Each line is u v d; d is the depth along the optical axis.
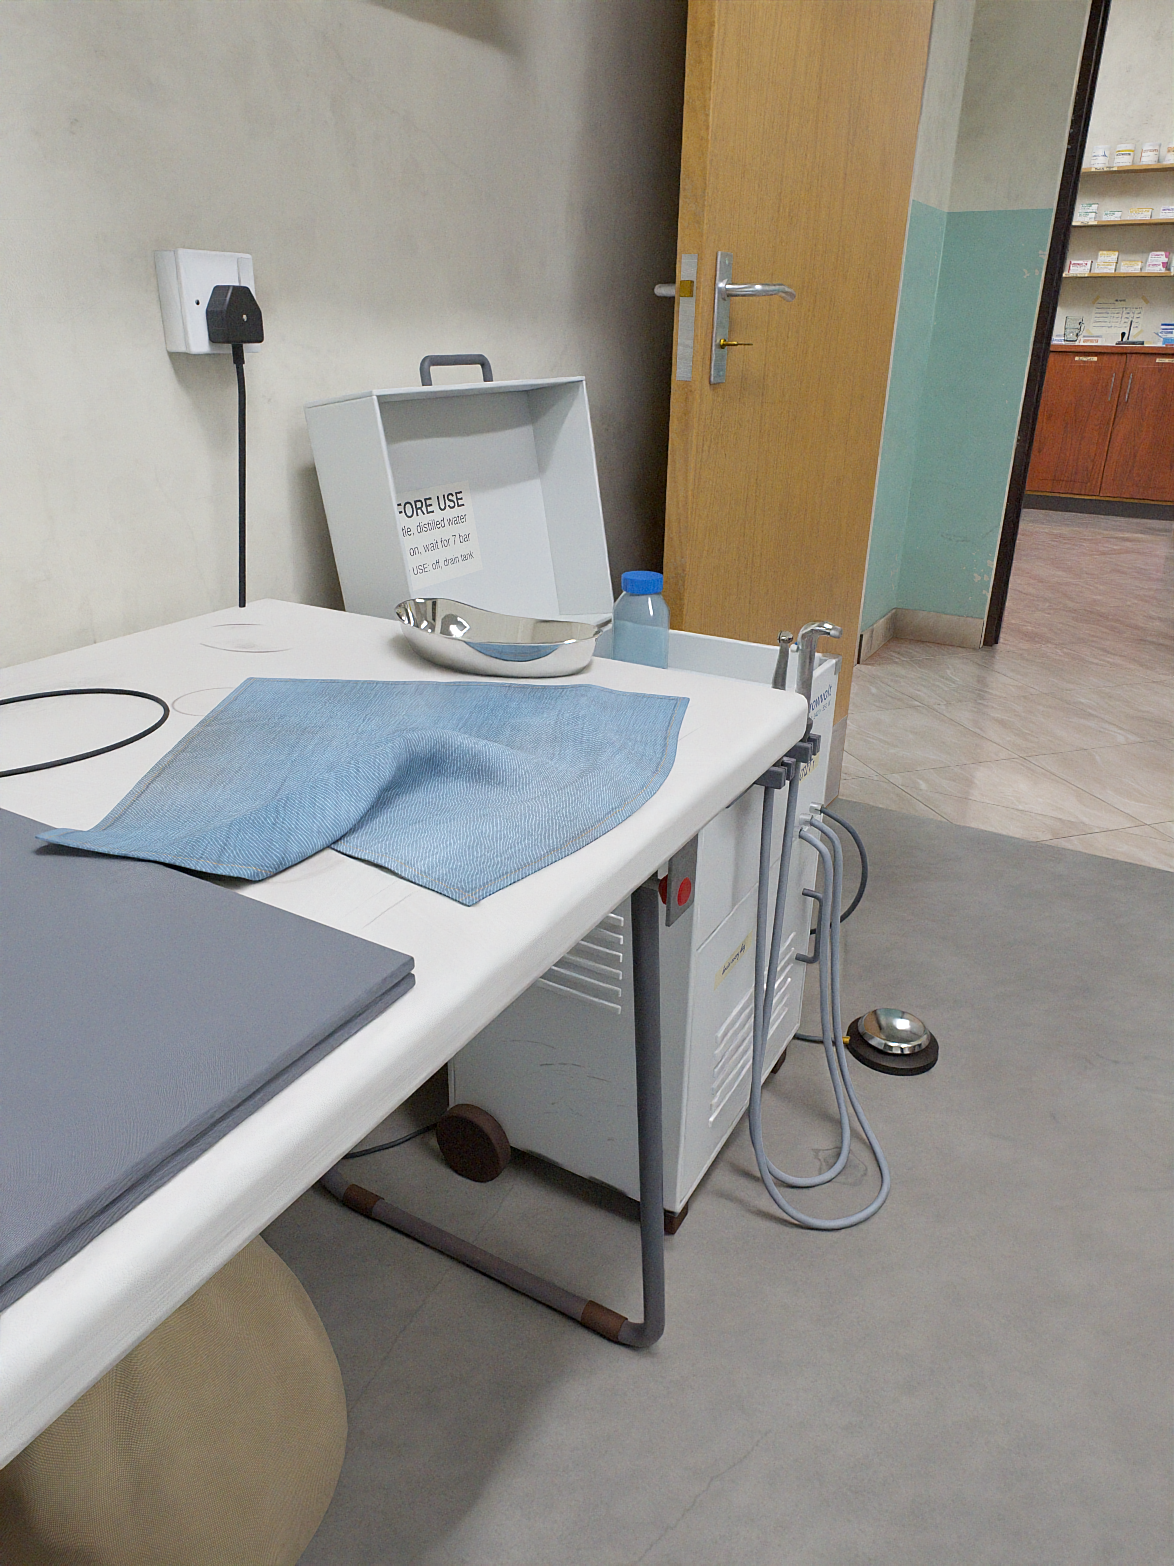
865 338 1.923
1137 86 5.866
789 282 1.594
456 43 1.243
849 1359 1.120
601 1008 1.174
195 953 0.465
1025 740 2.798
